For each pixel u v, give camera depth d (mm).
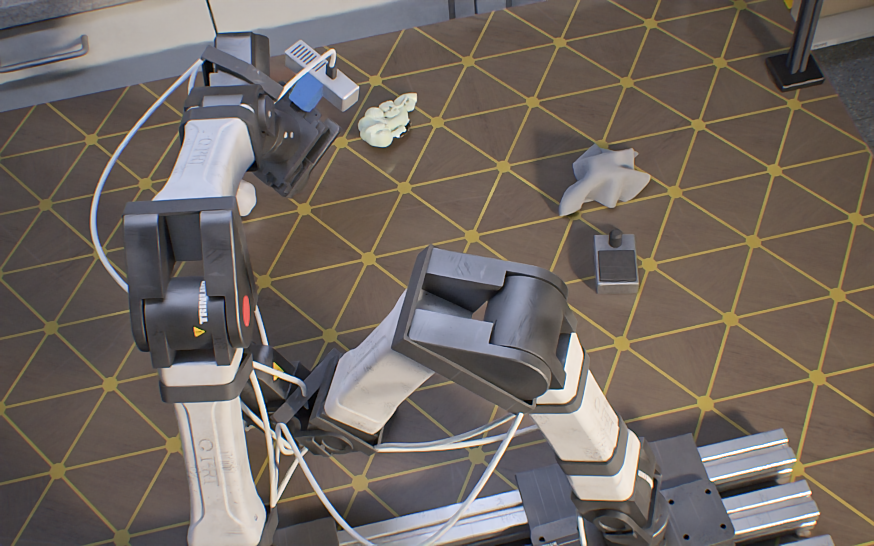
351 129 1658
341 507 1340
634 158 1595
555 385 965
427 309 987
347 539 1275
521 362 925
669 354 1423
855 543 1277
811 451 1340
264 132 1206
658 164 1587
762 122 1616
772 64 1658
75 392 1448
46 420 1429
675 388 1396
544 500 1279
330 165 1624
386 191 1592
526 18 1758
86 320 1507
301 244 1552
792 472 1327
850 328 1426
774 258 1490
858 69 2711
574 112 1648
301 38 1880
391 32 1761
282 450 1145
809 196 1540
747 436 1312
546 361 940
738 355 1416
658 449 1303
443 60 1721
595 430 1041
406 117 1635
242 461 1089
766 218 1525
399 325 955
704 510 1250
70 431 1418
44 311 1519
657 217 1538
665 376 1406
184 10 1783
